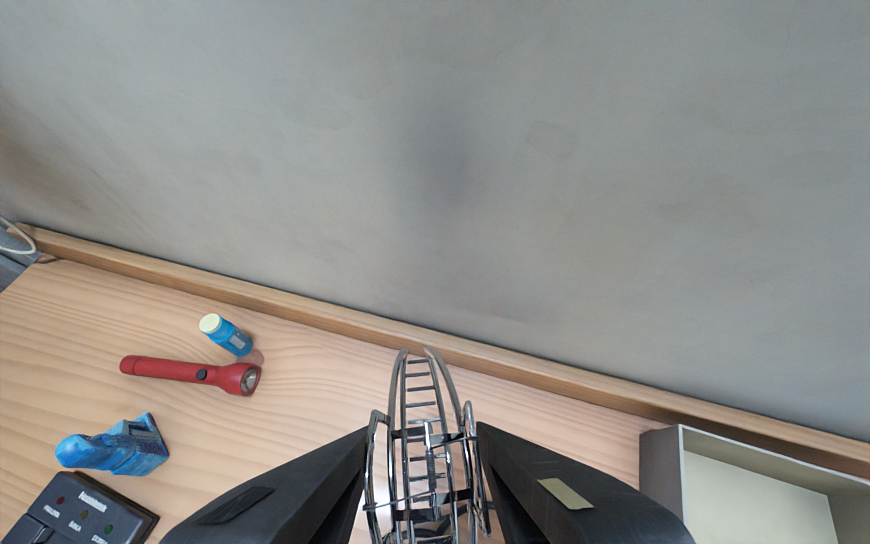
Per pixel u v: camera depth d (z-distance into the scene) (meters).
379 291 0.333
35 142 0.279
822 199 0.140
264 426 0.368
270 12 0.140
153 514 0.329
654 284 0.213
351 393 0.384
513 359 0.350
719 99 0.121
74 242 0.441
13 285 0.468
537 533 0.095
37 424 0.373
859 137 0.119
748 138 0.129
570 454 0.348
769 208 0.150
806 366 0.240
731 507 0.321
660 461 0.309
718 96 0.121
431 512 0.108
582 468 0.084
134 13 0.157
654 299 0.225
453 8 0.121
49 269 0.481
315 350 0.411
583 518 0.063
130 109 0.213
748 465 0.323
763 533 0.310
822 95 0.112
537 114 0.144
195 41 0.160
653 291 0.218
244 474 0.345
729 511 0.319
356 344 0.414
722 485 0.330
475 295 0.287
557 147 0.154
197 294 0.448
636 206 0.168
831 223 0.148
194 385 0.392
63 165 0.298
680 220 0.168
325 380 0.392
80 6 0.162
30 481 0.345
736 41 0.107
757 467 0.320
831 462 0.321
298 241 0.294
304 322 0.419
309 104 0.172
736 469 0.337
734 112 0.123
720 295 0.204
